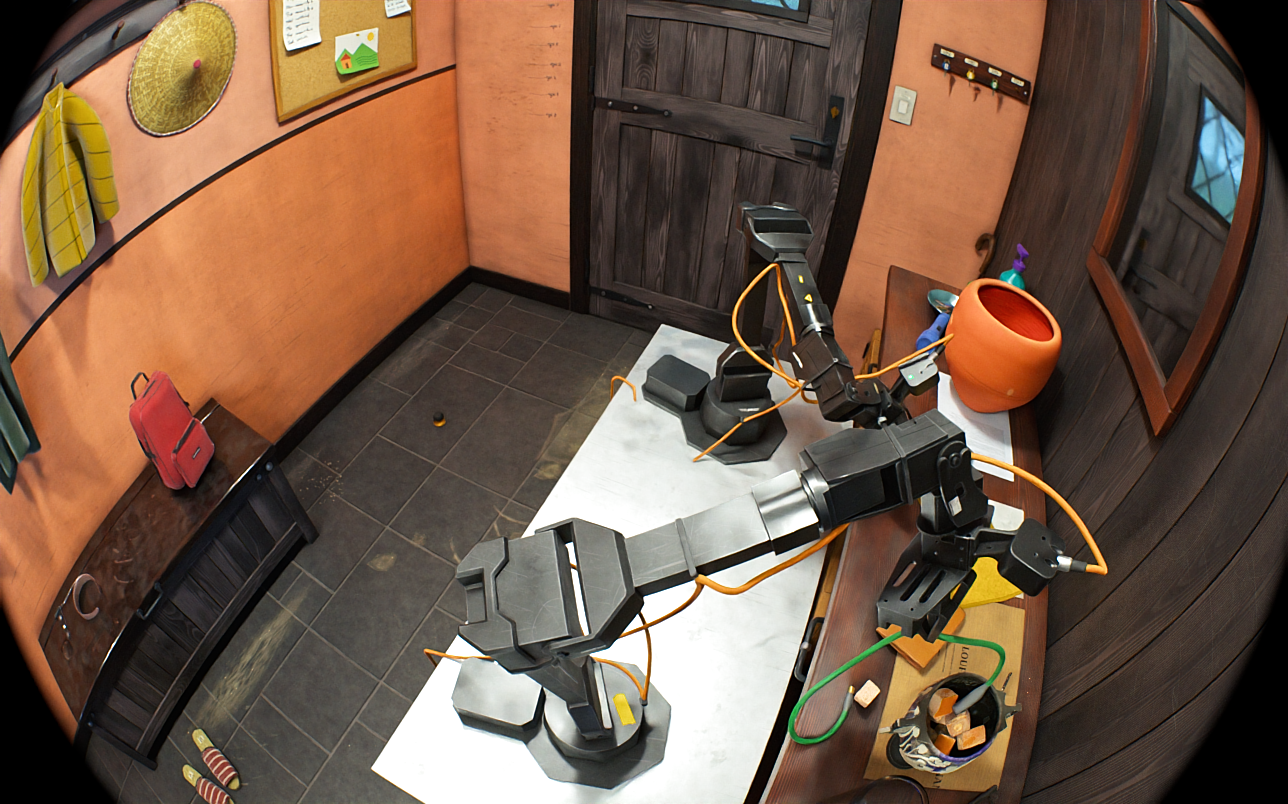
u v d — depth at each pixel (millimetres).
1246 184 245
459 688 664
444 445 1976
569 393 2212
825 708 566
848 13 1402
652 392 1176
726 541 377
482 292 2685
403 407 2097
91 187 736
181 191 1118
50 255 666
